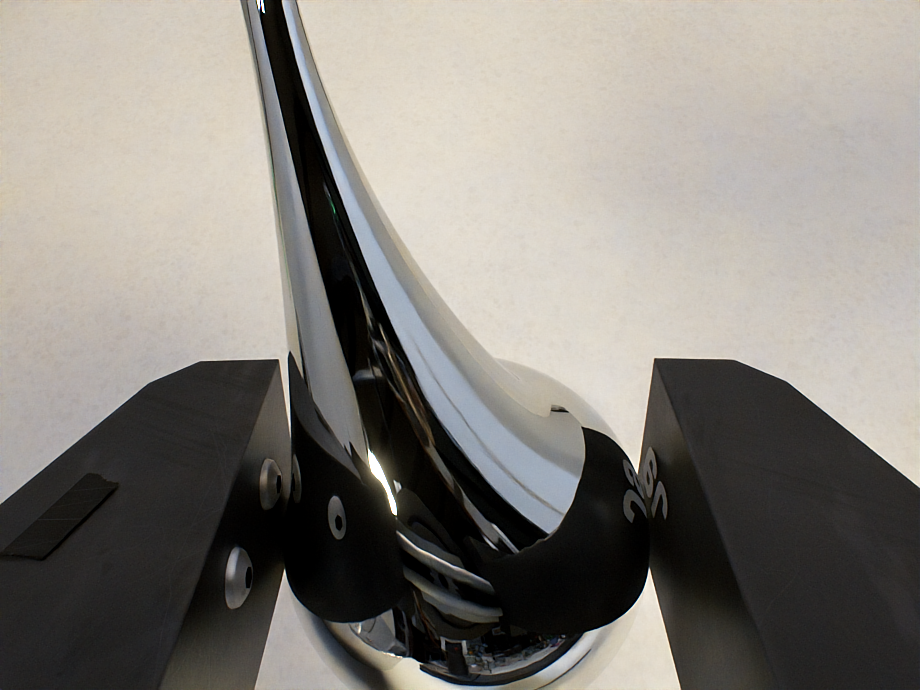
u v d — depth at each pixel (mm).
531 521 83
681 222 315
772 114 344
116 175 343
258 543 91
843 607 67
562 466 87
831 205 316
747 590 69
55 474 83
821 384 275
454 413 81
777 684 61
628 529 91
